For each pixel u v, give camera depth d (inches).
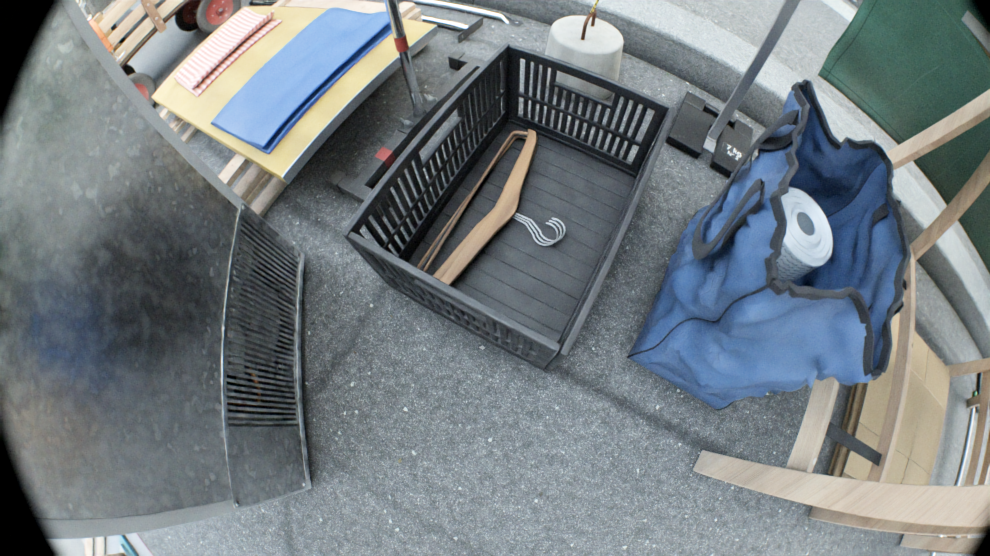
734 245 14.06
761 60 22.37
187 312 13.43
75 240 6.21
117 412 7.47
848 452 20.96
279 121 23.44
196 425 12.40
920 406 21.23
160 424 9.91
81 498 3.77
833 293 9.99
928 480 17.69
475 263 28.28
